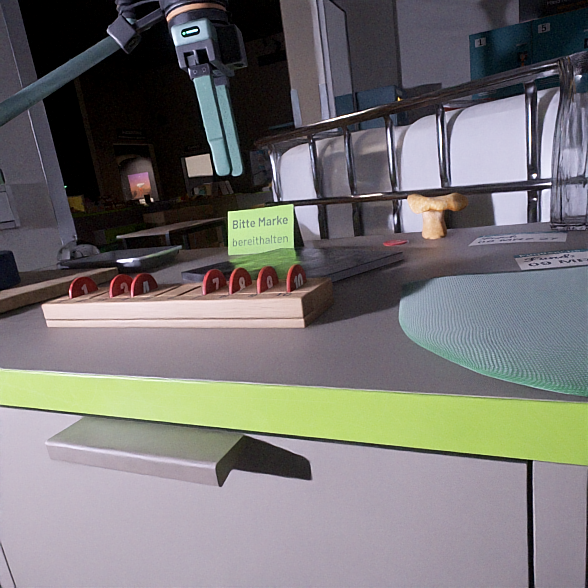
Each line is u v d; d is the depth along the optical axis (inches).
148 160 792.87
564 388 8.08
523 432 8.41
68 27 379.91
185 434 11.27
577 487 8.31
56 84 31.39
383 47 144.89
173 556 13.19
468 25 150.08
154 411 11.87
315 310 14.53
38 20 300.20
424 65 158.04
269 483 11.05
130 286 18.27
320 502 10.63
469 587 9.74
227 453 10.27
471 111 45.94
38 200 39.03
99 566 14.75
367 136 57.77
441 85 157.77
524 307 11.99
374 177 54.99
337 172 58.76
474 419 8.69
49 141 39.98
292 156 66.28
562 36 125.45
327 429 10.01
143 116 538.16
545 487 8.54
